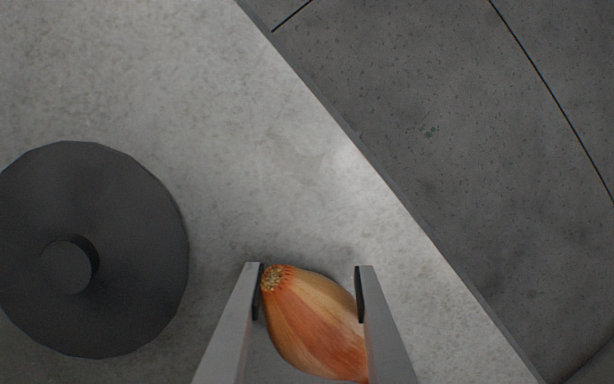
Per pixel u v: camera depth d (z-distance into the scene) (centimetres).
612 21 117.2
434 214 121.4
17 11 19.7
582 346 135.2
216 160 22.1
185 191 22.2
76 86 20.7
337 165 22.7
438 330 24.9
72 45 20.4
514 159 121.1
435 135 117.7
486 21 113.8
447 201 121.2
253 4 107.5
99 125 21.2
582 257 129.1
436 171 119.4
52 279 19.5
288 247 23.2
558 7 114.9
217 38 21.1
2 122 20.6
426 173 119.2
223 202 22.5
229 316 17.9
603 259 130.2
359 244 23.5
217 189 22.3
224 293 23.3
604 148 123.6
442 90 115.8
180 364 23.7
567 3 115.0
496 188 122.0
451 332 25.0
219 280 23.1
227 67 21.4
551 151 121.9
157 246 21.2
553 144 121.6
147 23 20.6
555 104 119.7
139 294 21.5
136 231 20.9
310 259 23.4
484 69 116.0
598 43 117.9
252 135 22.0
